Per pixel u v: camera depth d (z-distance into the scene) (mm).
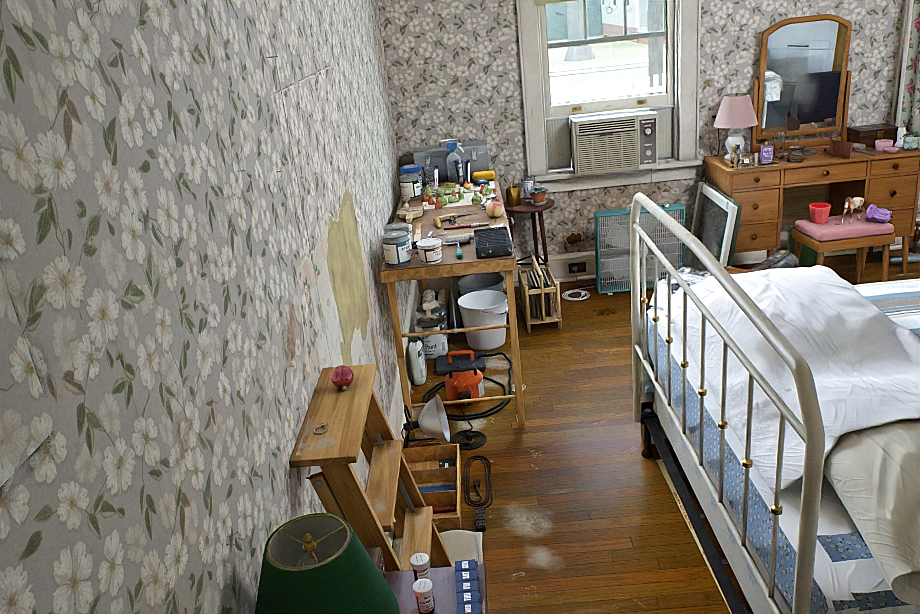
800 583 1460
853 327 2165
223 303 1315
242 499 1315
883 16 4456
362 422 1750
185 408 1110
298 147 2002
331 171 2445
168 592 998
